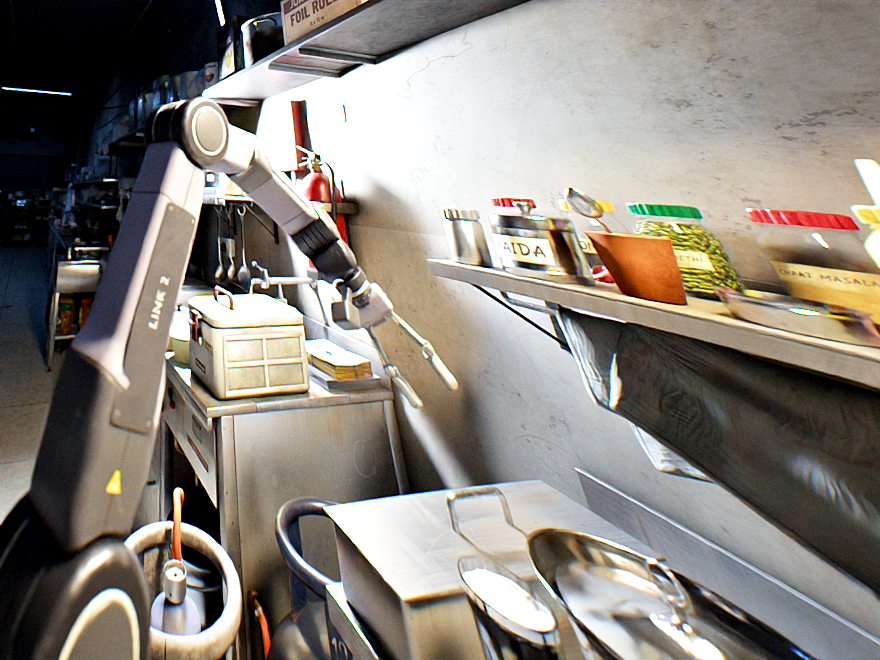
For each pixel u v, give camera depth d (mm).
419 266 1191
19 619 257
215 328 1172
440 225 1146
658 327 575
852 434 531
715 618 463
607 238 642
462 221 849
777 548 676
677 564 741
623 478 805
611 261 640
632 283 621
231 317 1186
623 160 830
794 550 665
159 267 368
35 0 4402
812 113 666
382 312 526
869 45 639
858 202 632
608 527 718
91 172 5395
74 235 4880
